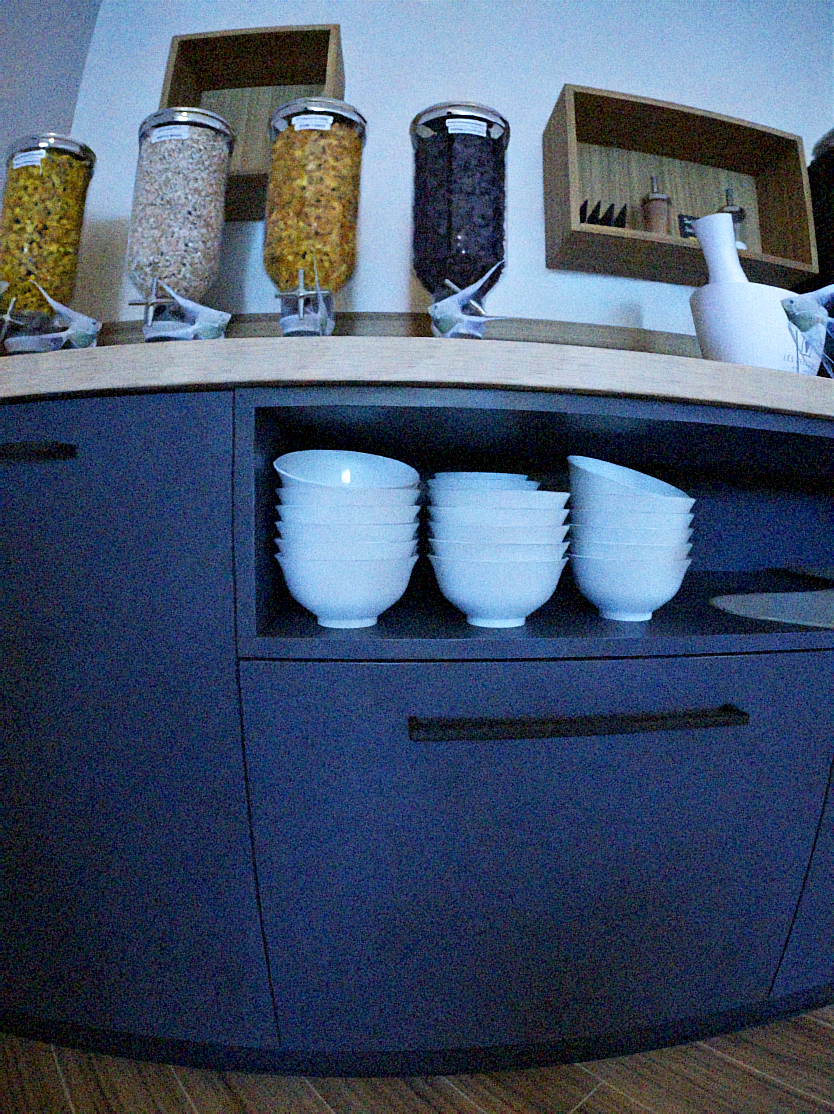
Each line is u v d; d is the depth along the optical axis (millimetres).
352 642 535
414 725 524
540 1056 678
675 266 1125
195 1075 631
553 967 599
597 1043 682
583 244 1064
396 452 980
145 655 523
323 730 544
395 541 552
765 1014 704
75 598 512
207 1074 637
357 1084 649
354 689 541
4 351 977
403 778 555
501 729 516
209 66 991
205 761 540
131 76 1065
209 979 573
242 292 1165
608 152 1161
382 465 650
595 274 1211
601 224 1102
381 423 624
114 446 498
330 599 549
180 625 522
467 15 1102
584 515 617
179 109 755
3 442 488
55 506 500
